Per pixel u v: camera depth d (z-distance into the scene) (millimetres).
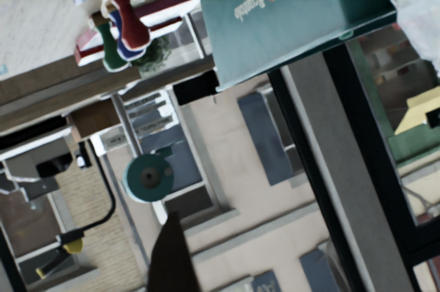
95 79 2611
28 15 961
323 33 753
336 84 4894
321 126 4856
